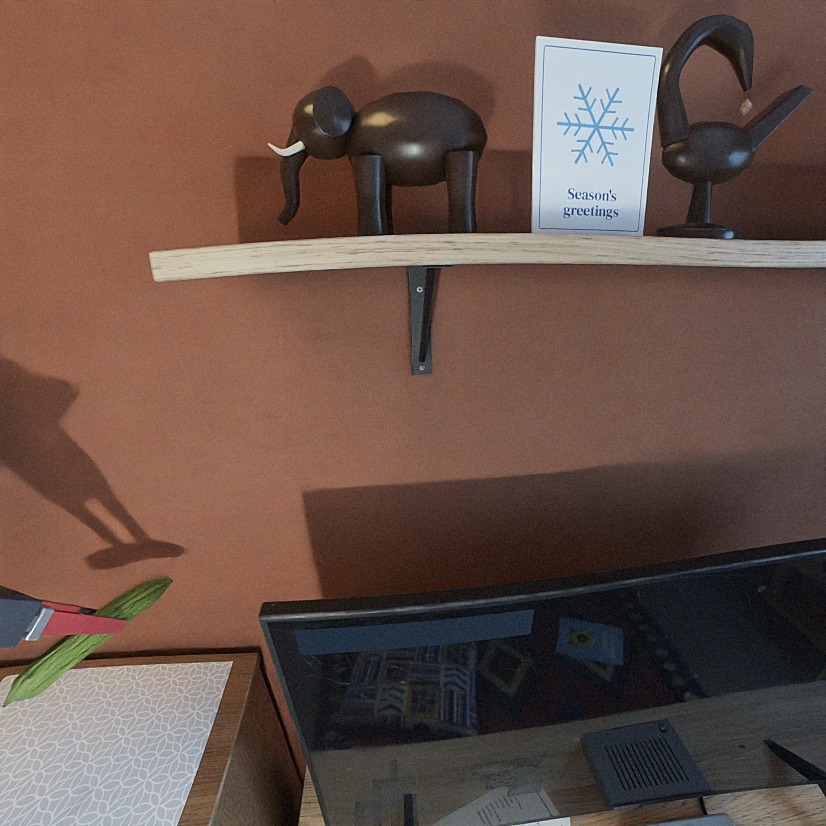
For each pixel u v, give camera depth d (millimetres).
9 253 456
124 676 656
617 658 487
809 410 652
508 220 501
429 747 524
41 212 444
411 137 334
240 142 440
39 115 411
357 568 678
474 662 461
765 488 706
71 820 486
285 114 434
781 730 607
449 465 621
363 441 594
